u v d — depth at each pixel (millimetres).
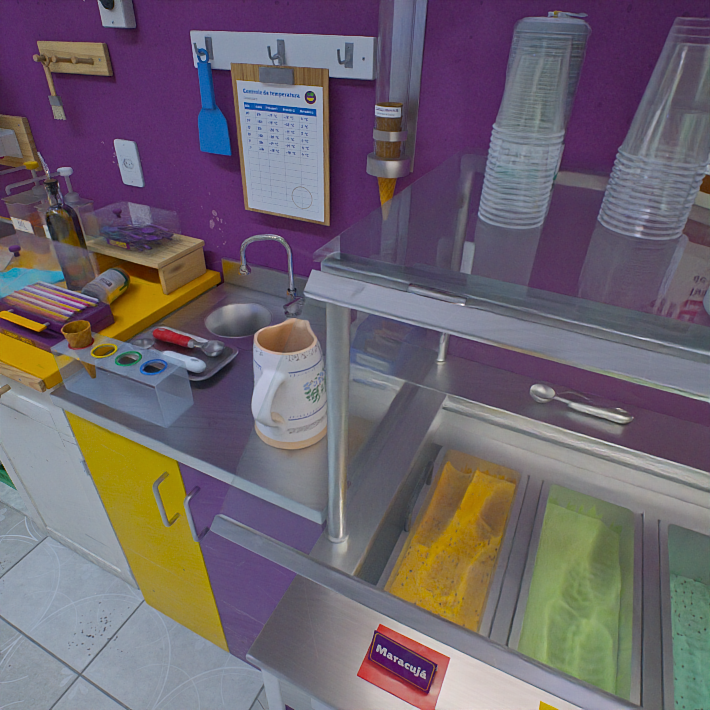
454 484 939
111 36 1129
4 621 1418
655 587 715
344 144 1017
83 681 1295
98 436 955
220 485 838
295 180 1072
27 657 1339
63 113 1261
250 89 1009
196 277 1298
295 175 1066
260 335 786
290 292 1154
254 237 1064
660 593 749
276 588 949
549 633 711
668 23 701
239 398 932
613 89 771
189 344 1043
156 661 1345
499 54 816
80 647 1366
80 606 1463
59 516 1413
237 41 987
